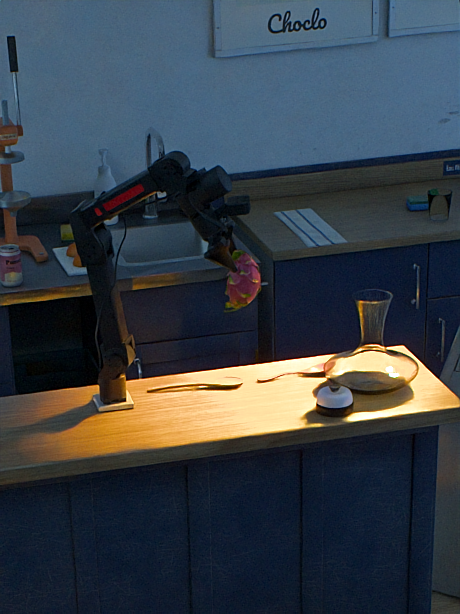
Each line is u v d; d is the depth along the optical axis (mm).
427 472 4051
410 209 5585
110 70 5489
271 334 5485
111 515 3928
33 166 5579
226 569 4061
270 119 5678
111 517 3930
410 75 5712
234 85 5599
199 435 3797
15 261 5080
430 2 5599
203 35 5502
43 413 3946
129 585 4024
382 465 4022
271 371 4102
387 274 5436
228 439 3779
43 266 5276
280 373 4056
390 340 5546
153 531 3971
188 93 5578
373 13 5571
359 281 5426
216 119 5638
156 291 5208
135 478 3897
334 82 5667
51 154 5573
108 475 3872
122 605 4045
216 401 3959
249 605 4122
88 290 5136
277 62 5595
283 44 5555
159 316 5248
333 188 5817
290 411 3888
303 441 3821
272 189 5771
